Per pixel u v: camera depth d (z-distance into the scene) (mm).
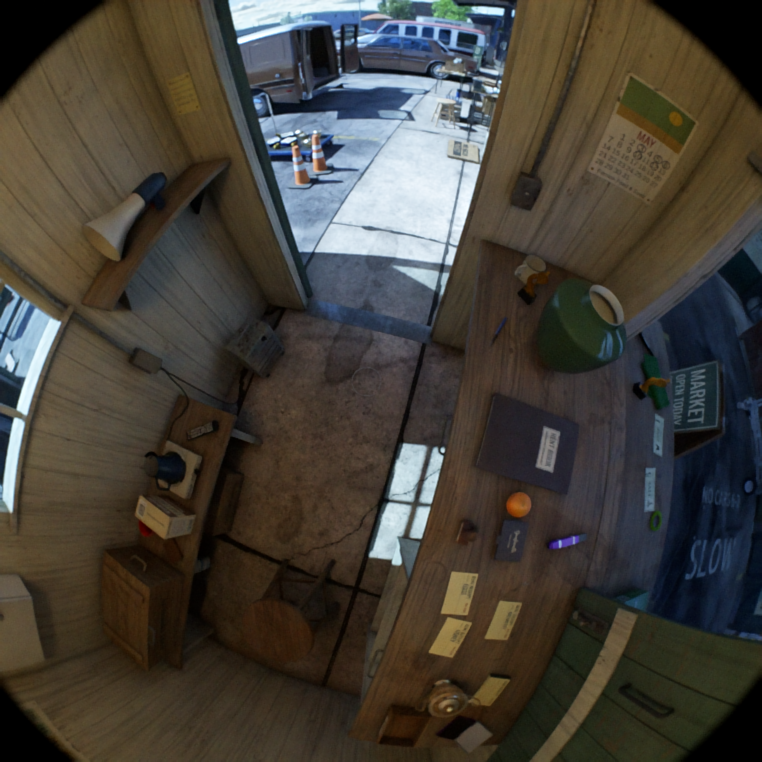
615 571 581
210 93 486
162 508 926
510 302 863
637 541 603
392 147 2711
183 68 350
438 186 2406
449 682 505
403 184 2409
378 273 2019
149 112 446
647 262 594
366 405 1712
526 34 215
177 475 1029
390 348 1826
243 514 1509
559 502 667
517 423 715
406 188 2384
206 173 745
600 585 571
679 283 464
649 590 533
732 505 1276
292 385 1756
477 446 723
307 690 1064
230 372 1713
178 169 751
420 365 1789
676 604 1082
